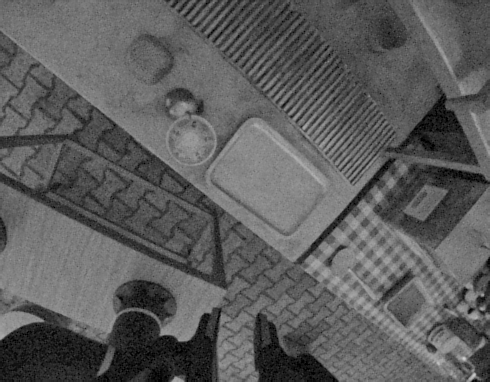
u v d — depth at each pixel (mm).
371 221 742
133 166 1281
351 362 2175
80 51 446
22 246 568
